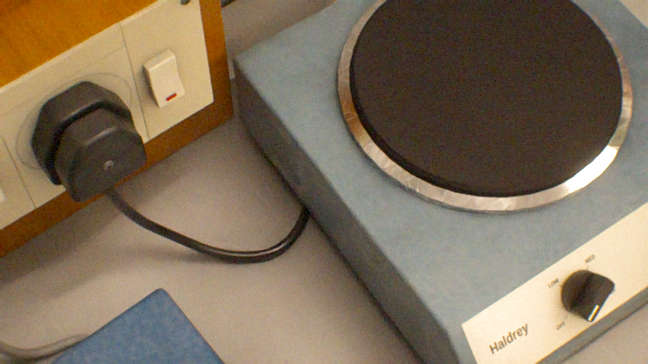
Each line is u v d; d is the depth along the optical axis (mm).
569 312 585
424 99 607
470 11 638
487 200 583
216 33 629
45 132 512
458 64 619
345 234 618
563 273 578
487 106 605
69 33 502
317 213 646
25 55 495
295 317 641
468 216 586
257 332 637
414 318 586
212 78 661
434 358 591
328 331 637
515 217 586
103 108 513
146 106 565
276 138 641
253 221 673
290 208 677
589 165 597
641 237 596
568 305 576
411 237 580
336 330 637
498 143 593
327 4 758
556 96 608
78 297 647
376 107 604
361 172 600
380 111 603
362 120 605
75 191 522
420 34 630
